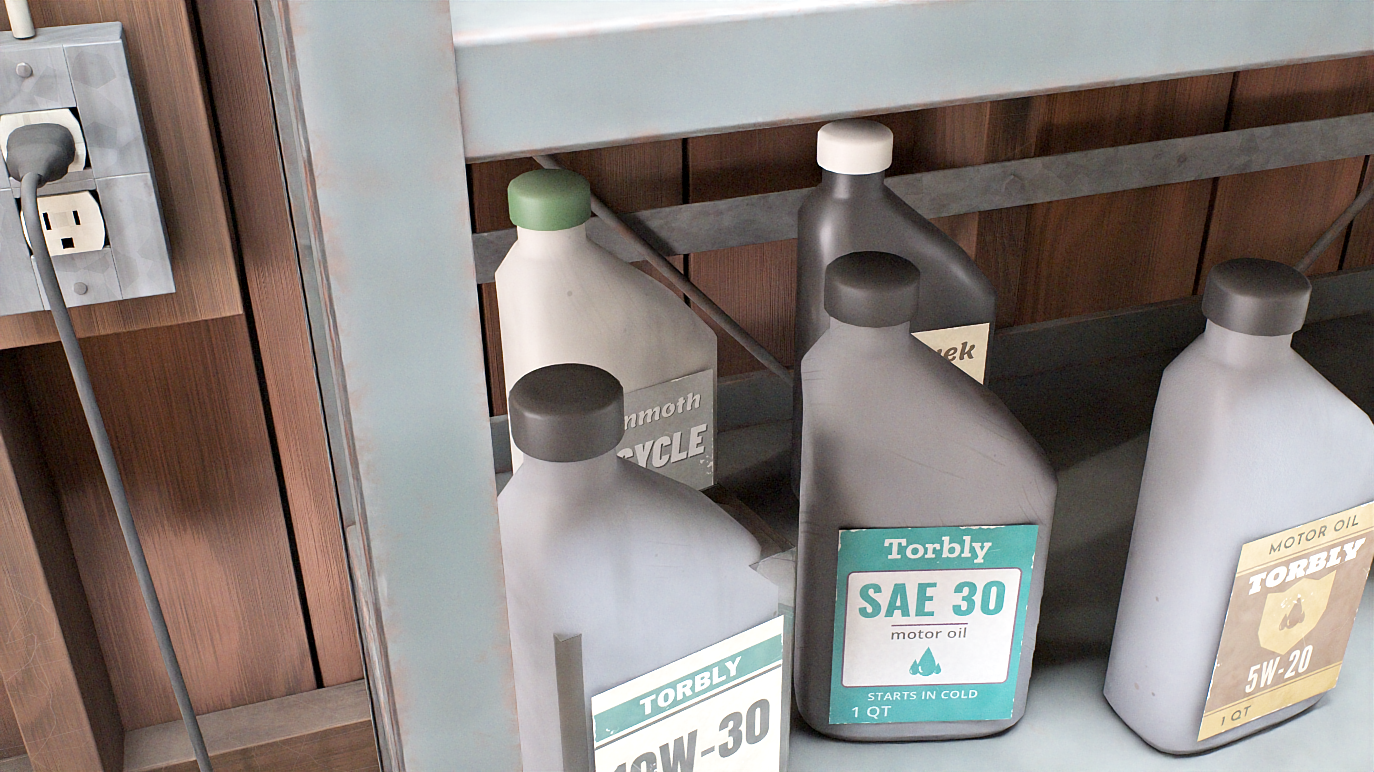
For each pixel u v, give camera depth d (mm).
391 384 321
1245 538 532
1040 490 540
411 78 289
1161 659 571
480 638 365
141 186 626
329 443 728
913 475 530
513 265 611
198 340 811
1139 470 796
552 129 307
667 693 477
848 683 580
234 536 880
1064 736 605
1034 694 629
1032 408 861
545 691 464
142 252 640
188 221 687
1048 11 334
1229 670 565
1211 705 571
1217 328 512
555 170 615
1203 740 585
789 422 849
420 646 360
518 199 594
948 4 324
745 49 313
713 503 493
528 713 483
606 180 849
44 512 779
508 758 388
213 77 745
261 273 805
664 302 637
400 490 335
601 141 312
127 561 864
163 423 828
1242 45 357
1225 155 878
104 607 874
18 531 734
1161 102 960
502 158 307
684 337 647
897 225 667
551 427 420
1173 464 538
